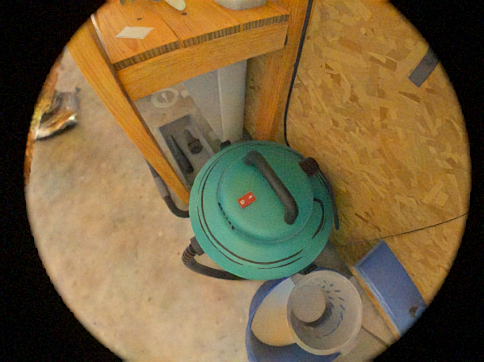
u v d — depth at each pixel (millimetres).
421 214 369
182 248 759
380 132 377
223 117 755
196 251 464
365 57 327
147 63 304
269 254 391
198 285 706
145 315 647
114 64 276
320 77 443
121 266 711
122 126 346
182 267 729
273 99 589
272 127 689
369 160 436
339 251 758
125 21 330
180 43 319
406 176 367
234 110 757
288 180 401
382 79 321
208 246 408
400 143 349
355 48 334
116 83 276
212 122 922
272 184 337
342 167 527
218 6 371
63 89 1092
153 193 845
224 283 716
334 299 536
